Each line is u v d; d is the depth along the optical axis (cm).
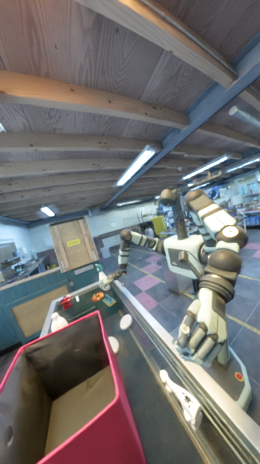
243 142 252.6
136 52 83.3
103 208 712.8
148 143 201.3
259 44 88.8
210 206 34.5
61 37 66.7
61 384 38.1
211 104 126.6
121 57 84.3
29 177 217.0
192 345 15.9
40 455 25.6
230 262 23.2
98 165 221.7
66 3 55.1
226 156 302.5
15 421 23.8
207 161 381.8
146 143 199.4
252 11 70.8
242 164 432.3
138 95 118.7
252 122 151.9
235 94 117.6
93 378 42.0
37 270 377.4
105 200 532.8
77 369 40.6
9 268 320.9
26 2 51.4
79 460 16.1
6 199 247.4
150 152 198.2
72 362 39.9
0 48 63.6
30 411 27.8
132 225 792.8
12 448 20.7
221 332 16.4
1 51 64.9
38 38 64.5
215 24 75.1
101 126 148.5
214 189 752.0
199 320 17.4
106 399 35.3
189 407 26.6
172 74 104.6
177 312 166.9
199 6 65.6
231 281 21.6
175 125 153.8
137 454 21.0
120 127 158.5
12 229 406.0
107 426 18.0
